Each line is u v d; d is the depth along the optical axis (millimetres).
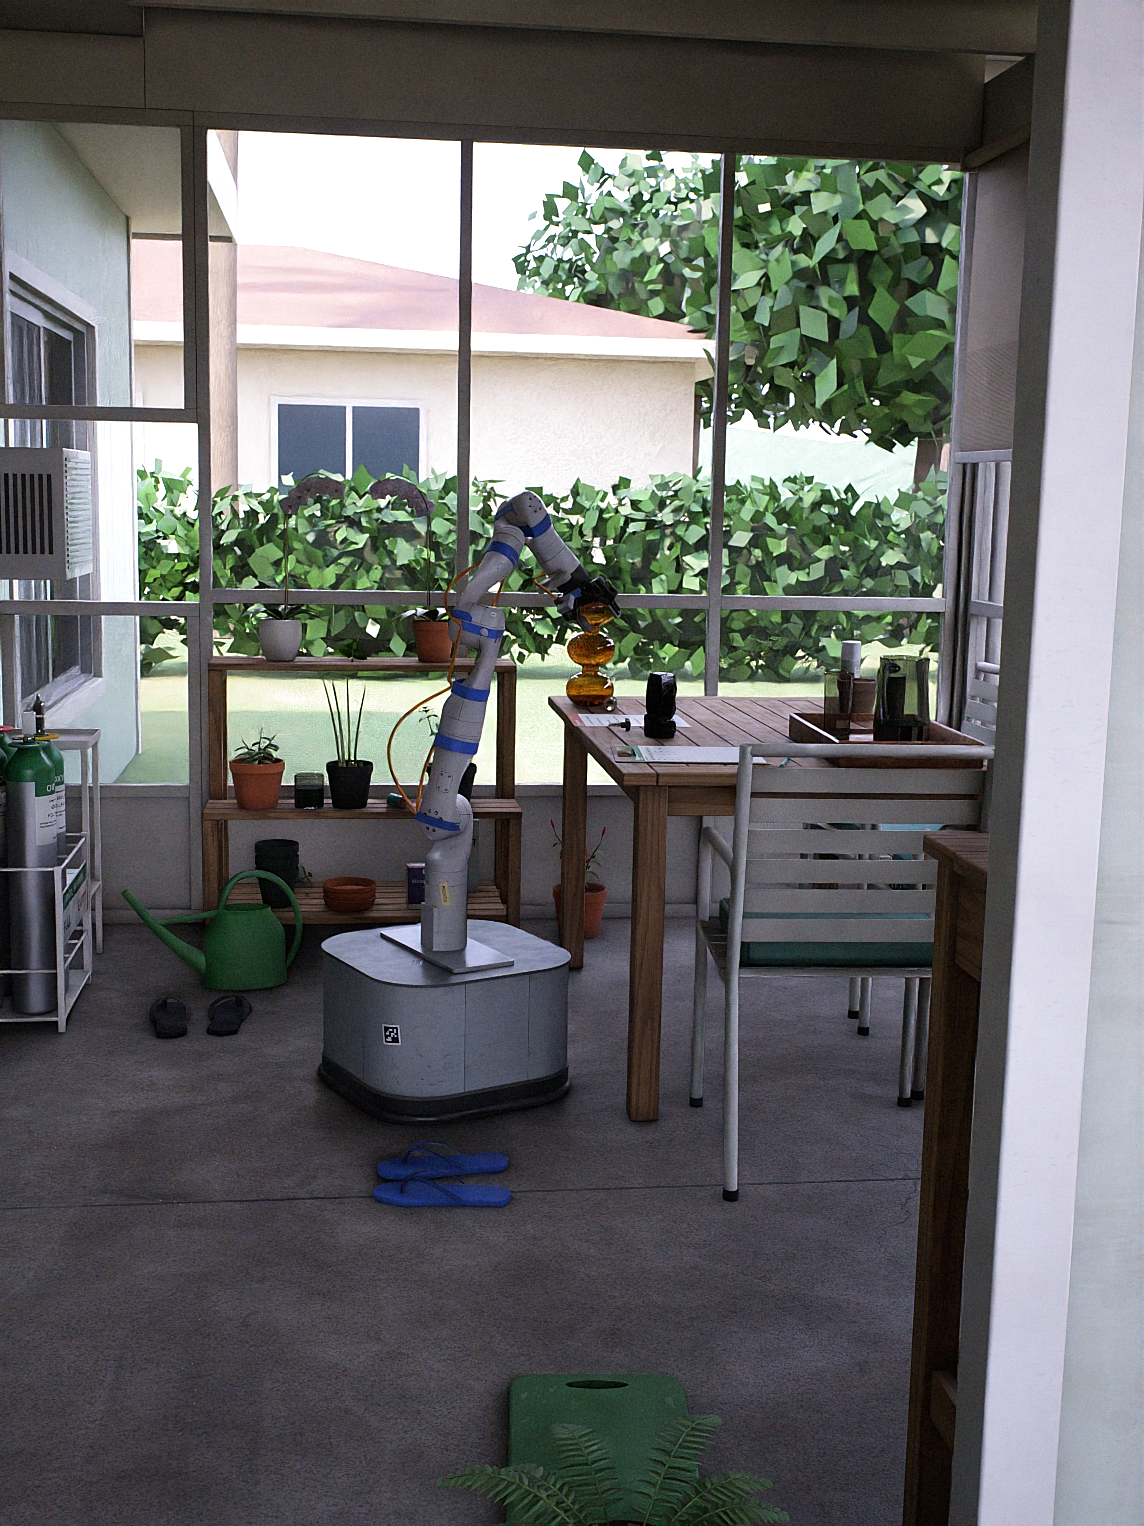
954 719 5294
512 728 4877
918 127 5028
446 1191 3105
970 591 5212
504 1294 2781
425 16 4475
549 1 4510
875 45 4648
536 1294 2783
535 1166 3312
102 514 7115
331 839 5139
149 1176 3225
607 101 4901
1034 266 1379
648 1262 2908
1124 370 1359
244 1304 2728
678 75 4916
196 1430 2361
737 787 3074
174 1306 2717
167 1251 2911
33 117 4706
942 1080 1992
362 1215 3072
